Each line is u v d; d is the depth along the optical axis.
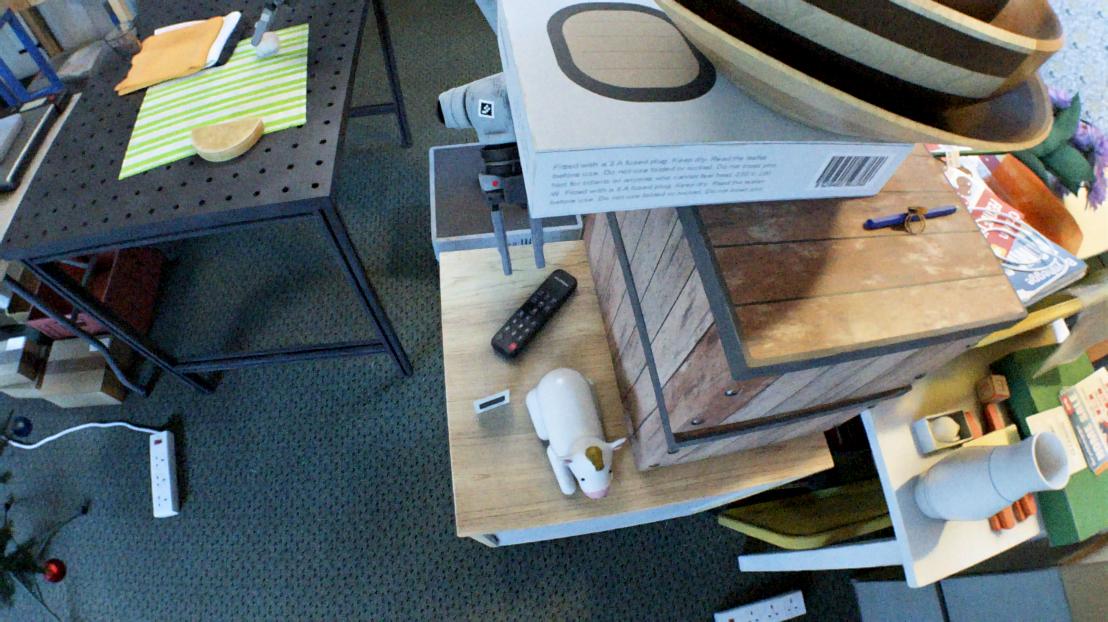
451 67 2.159
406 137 1.836
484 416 0.679
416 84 2.086
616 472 0.649
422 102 2.023
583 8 0.407
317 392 1.374
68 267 1.370
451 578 1.150
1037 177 0.528
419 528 1.208
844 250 0.373
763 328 0.333
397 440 1.321
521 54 0.364
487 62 2.187
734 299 0.343
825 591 1.147
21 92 1.540
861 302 0.348
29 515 1.080
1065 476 0.402
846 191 0.396
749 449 0.670
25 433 0.920
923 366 0.446
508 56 0.402
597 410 0.642
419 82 2.094
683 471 0.652
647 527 1.236
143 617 1.004
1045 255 0.472
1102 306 1.228
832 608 1.123
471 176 1.488
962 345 0.404
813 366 0.342
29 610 0.943
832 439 1.067
